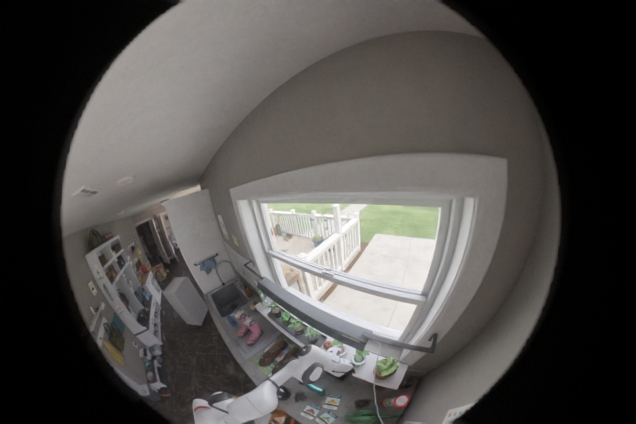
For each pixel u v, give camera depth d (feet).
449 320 0.723
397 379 0.976
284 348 2.530
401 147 0.810
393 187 0.913
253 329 2.777
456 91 0.349
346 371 1.288
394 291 1.559
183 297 4.990
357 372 1.386
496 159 0.309
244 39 0.408
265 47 0.567
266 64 0.798
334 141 1.128
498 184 0.344
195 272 4.373
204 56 0.403
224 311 4.729
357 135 0.985
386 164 0.881
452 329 0.717
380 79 0.669
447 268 0.968
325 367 1.204
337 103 0.968
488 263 0.458
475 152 0.445
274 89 1.288
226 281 5.456
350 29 0.408
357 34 0.456
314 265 2.560
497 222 0.390
